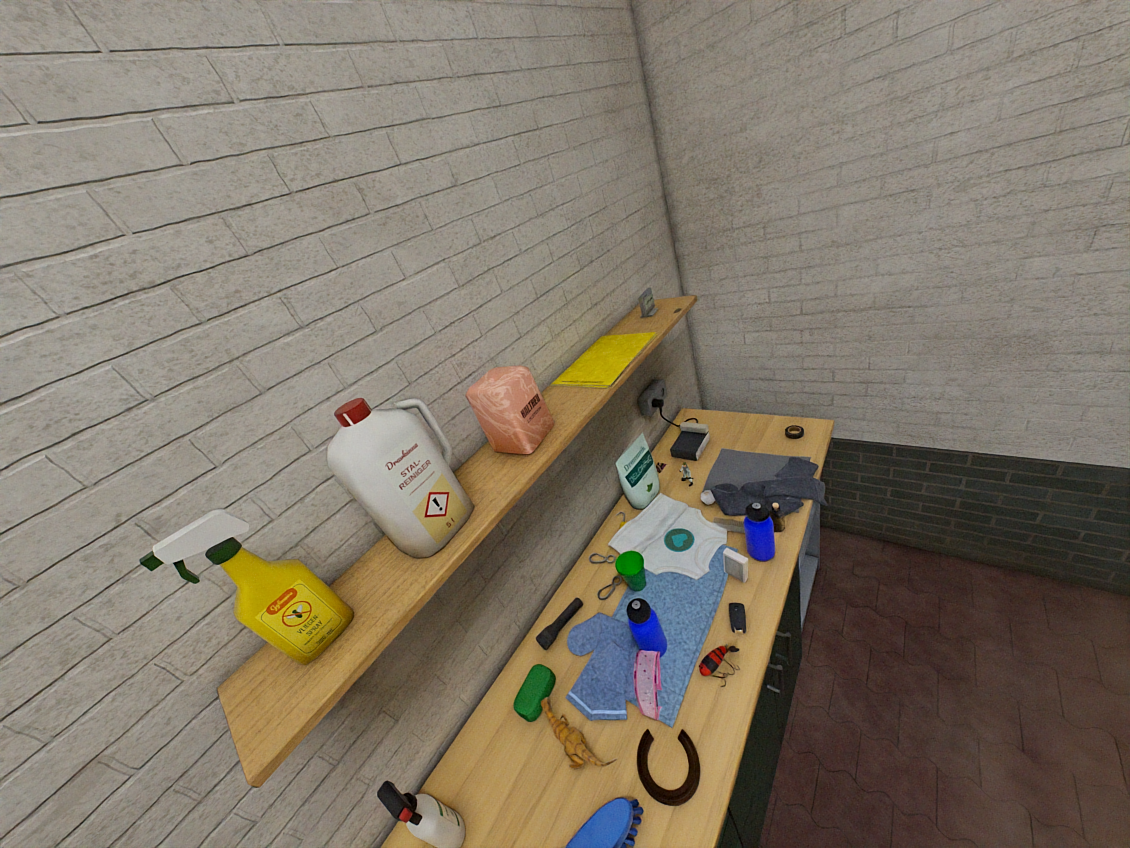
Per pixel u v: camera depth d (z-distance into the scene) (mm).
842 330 1474
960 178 1083
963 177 1079
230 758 643
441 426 882
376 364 759
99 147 480
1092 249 1026
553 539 1225
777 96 1194
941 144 1066
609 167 1254
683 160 1438
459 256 874
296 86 622
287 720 530
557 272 1119
